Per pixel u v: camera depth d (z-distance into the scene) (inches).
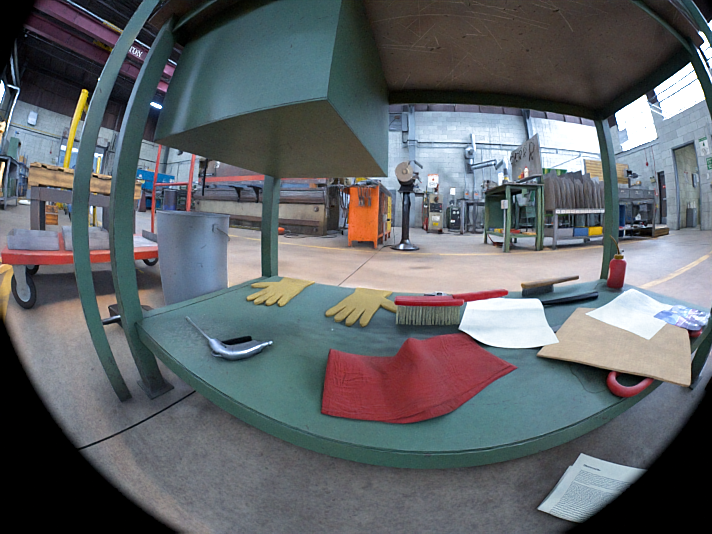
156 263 43.10
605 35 9.67
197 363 8.44
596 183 89.66
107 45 112.07
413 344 11.60
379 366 11.29
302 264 72.06
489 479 4.66
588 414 3.41
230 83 10.66
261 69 10.20
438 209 233.91
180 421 6.74
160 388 8.76
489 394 7.95
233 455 6.03
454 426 6.18
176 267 22.97
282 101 9.61
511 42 16.42
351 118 12.81
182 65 12.68
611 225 20.75
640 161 194.58
